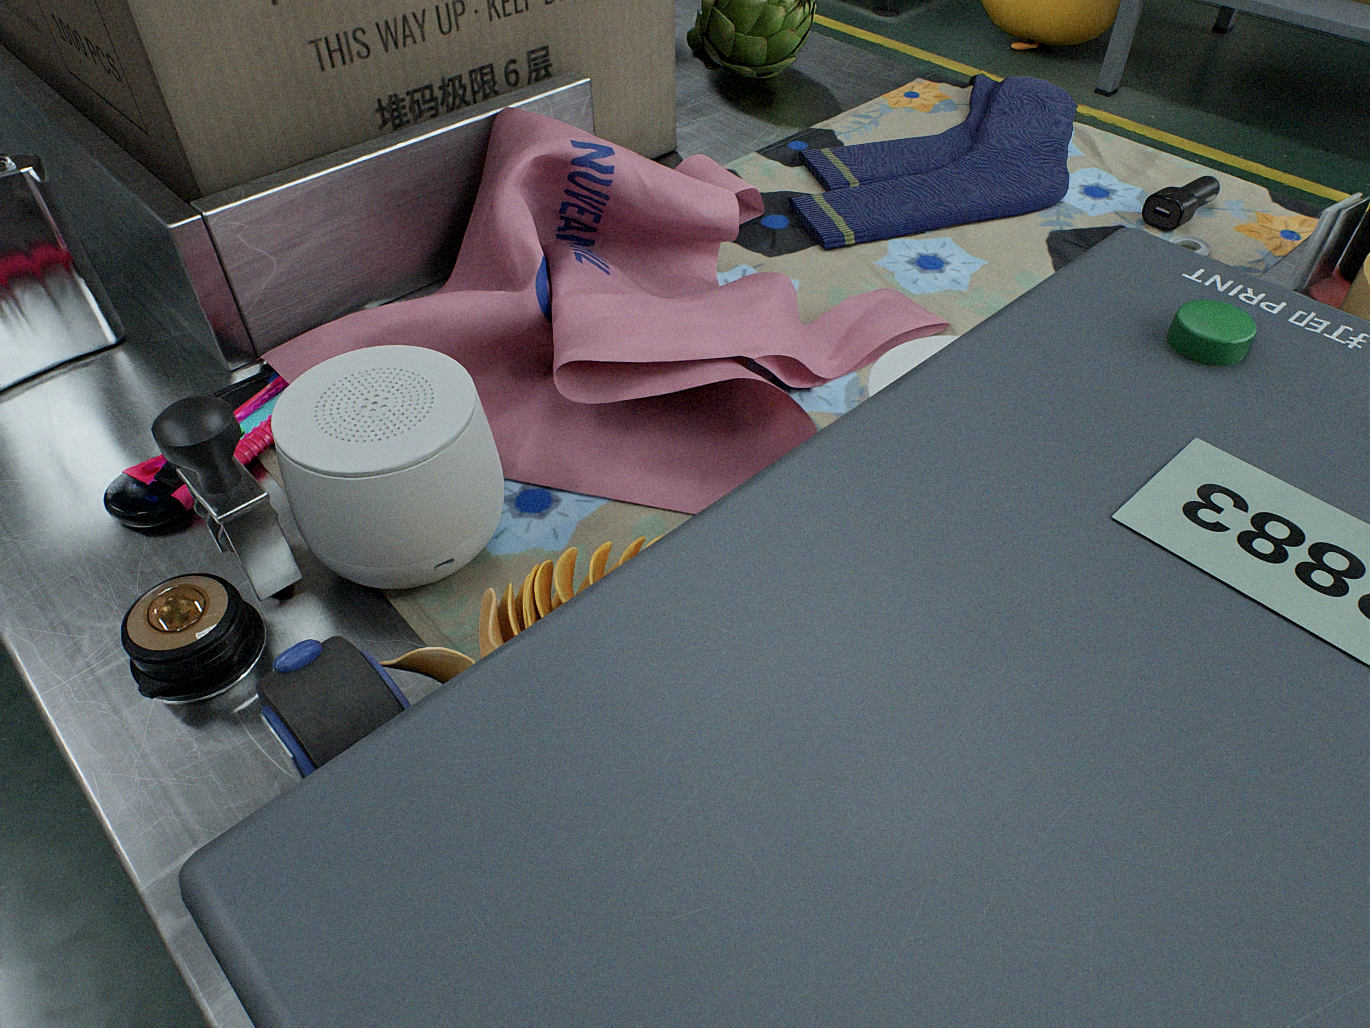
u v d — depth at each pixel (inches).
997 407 8.59
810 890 5.54
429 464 14.75
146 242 20.86
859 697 6.46
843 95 31.55
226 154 19.93
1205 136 88.09
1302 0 81.26
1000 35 105.87
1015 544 7.43
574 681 6.56
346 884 5.58
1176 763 6.11
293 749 11.97
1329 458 8.10
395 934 5.38
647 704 6.43
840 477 7.96
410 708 6.46
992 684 6.53
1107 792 5.97
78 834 41.21
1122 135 88.30
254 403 19.74
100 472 19.01
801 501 7.77
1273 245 24.79
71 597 16.77
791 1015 5.08
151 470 18.64
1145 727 6.29
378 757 6.16
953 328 22.23
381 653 15.91
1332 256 22.97
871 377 15.88
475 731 6.29
